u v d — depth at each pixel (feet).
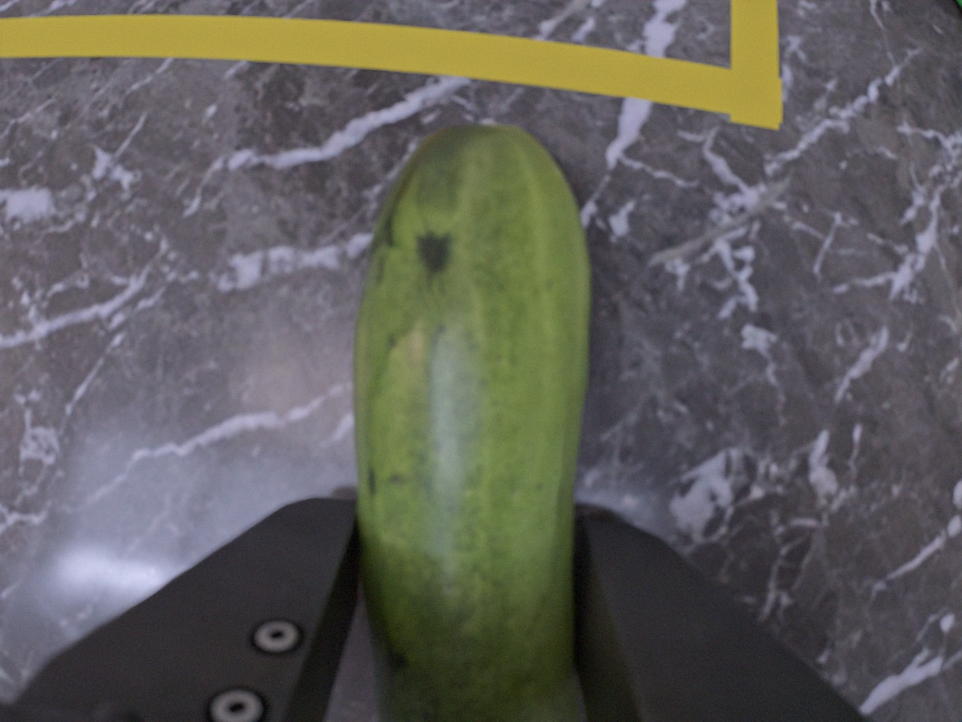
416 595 0.368
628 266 0.520
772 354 0.512
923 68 0.541
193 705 0.248
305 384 0.510
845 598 0.490
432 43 0.541
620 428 0.506
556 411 0.384
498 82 0.537
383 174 0.528
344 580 0.388
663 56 0.540
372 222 0.524
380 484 0.376
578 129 0.532
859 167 0.530
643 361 0.511
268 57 0.540
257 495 0.500
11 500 0.499
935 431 0.505
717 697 0.281
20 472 0.502
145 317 0.516
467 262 0.363
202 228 0.524
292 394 0.509
